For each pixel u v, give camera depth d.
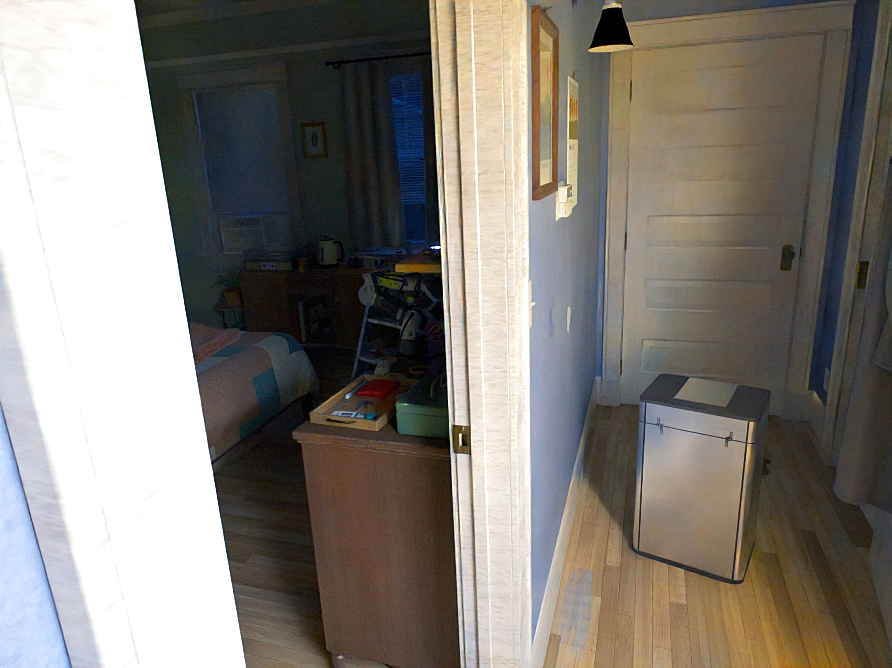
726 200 3.314
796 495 2.770
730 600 2.160
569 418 2.472
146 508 0.324
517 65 1.160
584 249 2.769
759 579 2.255
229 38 4.726
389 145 4.411
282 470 3.219
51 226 0.265
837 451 3.069
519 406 1.330
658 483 2.296
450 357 1.317
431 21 1.137
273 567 2.455
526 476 1.436
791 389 3.464
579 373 2.797
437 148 1.200
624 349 3.711
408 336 2.180
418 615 1.709
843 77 2.980
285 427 3.734
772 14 3.005
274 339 3.462
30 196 0.246
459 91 1.140
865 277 2.819
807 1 2.962
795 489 2.817
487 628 1.468
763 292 3.386
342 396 1.845
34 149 0.256
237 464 3.305
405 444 1.551
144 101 0.311
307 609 2.217
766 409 2.191
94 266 0.287
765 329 3.435
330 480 1.671
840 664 1.875
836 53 2.970
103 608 0.288
